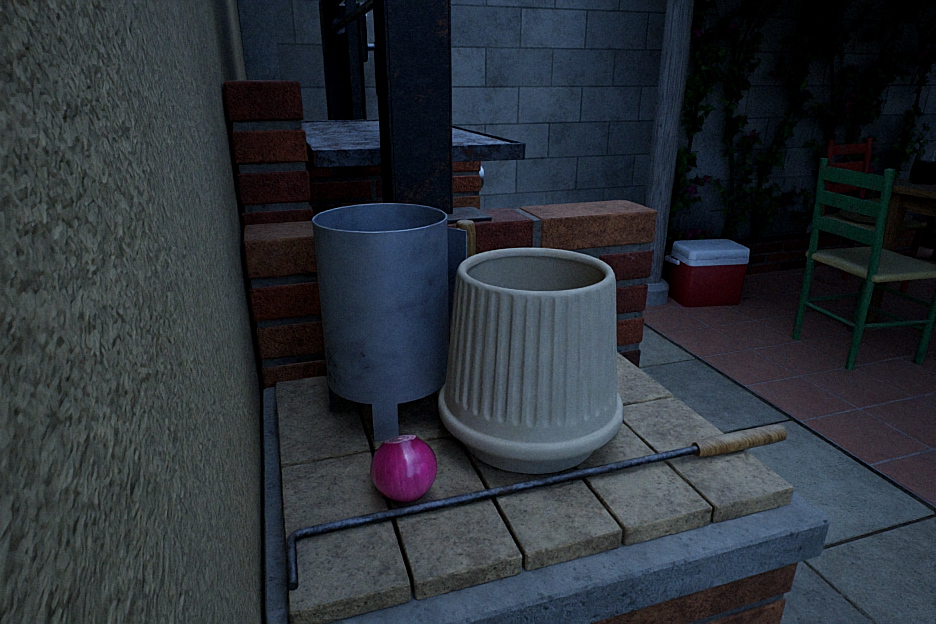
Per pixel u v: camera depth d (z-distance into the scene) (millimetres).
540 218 1036
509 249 793
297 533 615
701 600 677
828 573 1612
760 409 2408
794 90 3963
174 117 405
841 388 2571
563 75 3439
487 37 3235
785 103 3976
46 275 153
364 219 841
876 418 2349
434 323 764
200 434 357
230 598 398
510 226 1012
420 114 958
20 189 143
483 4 3169
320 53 3010
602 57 3474
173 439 281
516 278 814
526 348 647
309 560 593
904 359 2837
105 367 192
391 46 909
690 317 3334
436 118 968
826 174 2709
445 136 983
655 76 3619
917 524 1789
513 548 609
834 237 4187
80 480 159
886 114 4275
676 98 3141
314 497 682
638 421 834
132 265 243
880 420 2335
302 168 989
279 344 959
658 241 3417
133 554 198
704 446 743
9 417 124
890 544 1712
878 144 4349
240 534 495
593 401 685
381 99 983
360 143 1183
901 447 2161
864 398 2490
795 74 3785
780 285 3851
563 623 602
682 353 2898
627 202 1164
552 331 642
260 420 918
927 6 3963
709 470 730
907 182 3026
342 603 550
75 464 157
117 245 224
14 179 141
